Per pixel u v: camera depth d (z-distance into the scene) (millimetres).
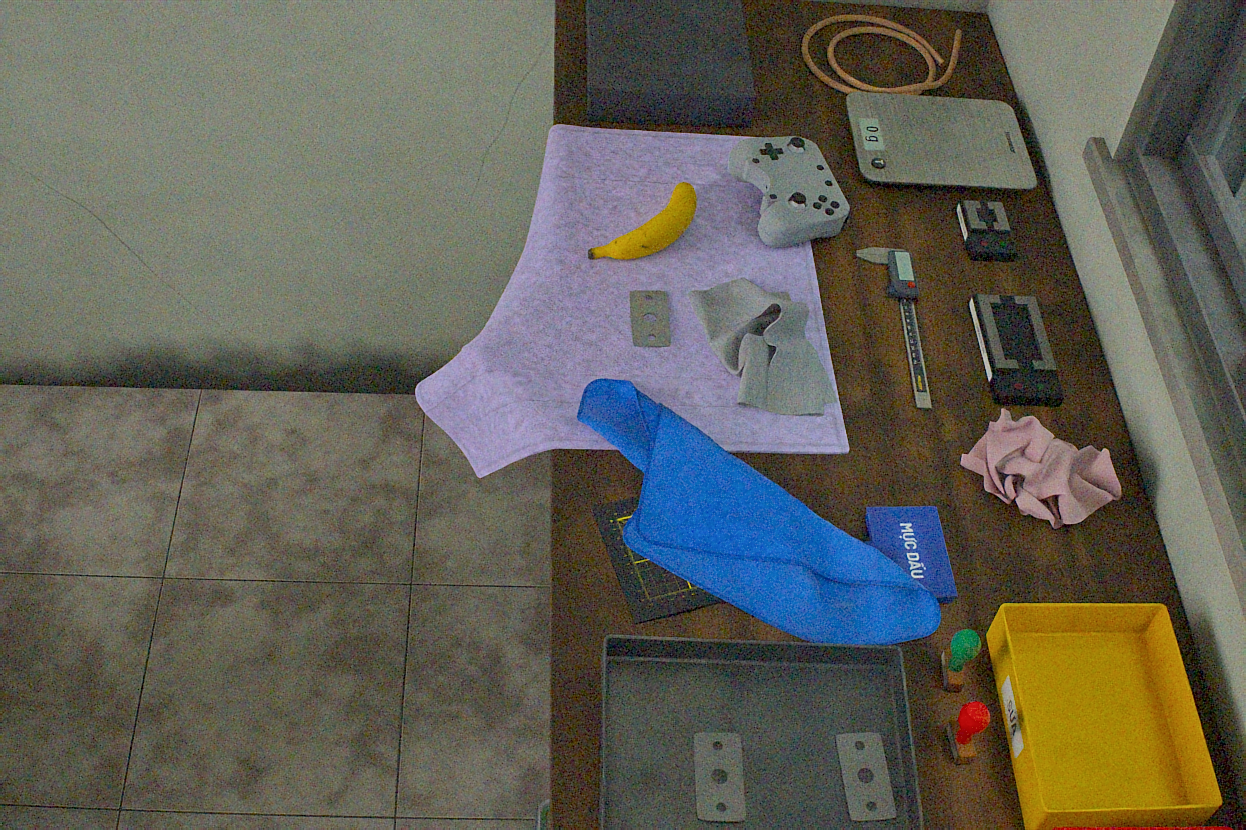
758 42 1845
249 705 2108
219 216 2187
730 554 1309
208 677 2131
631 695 1213
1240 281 1338
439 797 2042
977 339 1528
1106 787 1191
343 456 2424
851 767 1183
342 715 2112
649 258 1558
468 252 2269
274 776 2038
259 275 2288
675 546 1312
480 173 2146
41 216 2167
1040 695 1245
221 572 2253
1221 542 1221
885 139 1708
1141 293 1400
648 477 1356
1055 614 1264
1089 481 1385
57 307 2322
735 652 1232
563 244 1561
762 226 1558
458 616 2241
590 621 1262
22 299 2303
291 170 2124
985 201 1653
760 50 1834
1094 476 1379
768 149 1619
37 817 1959
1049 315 1563
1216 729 1240
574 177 1633
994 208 1639
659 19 1774
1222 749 1227
